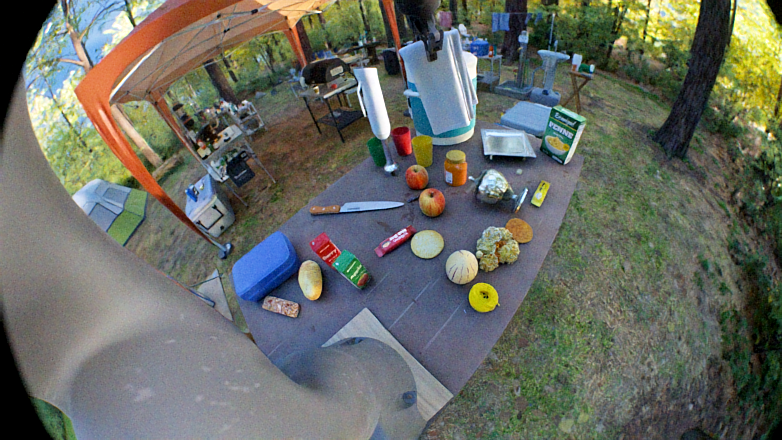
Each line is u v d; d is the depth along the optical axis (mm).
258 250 534
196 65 2066
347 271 419
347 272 420
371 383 240
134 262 65
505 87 2999
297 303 488
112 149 601
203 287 741
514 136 756
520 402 841
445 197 647
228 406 56
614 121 2348
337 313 473
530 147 680
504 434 752
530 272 463
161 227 2507
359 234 608
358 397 181
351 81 2285
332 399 139
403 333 427
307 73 2175
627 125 2264
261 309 498
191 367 58
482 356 373
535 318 1108
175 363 53
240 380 74
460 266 413
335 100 4024
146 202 3601
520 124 1566
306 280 478
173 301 81
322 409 112
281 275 519
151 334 54
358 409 161
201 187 1841
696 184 1388
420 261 528
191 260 1840
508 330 1100
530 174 659
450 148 803
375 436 198
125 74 685
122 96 784
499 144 732
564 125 575
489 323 412
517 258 491
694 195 1311
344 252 435
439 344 403
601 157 1868
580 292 1133
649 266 1084
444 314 440
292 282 540
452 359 380
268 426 64
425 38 304
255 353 107
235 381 71
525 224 535
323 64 2022
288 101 5041
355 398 173
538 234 520
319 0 2084
